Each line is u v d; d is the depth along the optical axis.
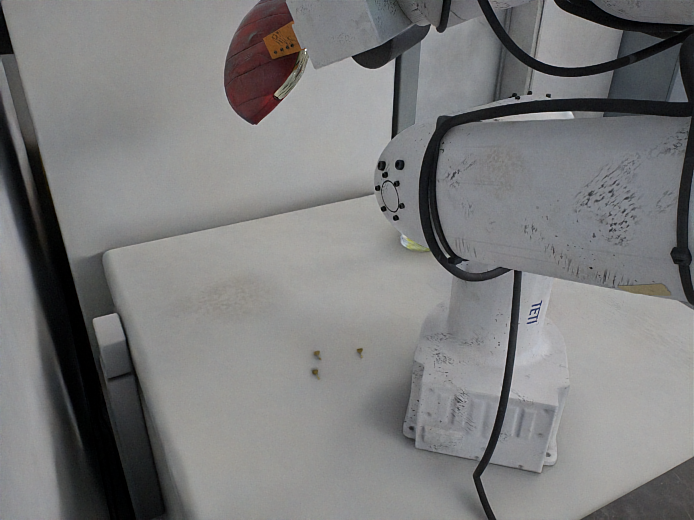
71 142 0.759
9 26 0.673
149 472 0.743
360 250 0.801
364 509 0.455
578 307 0.691
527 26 2.622
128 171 0.810
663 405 0.554
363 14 0.401
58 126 0.743
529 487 0.474
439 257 0.347
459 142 0.314
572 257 0.273
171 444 0.511
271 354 0.612
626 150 0.241
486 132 0.302
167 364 0.597
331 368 0.594
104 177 0.798
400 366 0.598
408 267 0.764
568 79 2.824
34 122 0.730
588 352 0.620
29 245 0.935
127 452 0.713
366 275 0.746
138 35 0.738
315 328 0.651
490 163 0.294
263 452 0.501
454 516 0.450
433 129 0.337
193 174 0.855
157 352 0.613
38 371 0.603
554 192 0.266
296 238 0.829
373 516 0.449
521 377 0.473
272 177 0.917
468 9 0.406
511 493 0.468
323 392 0.564
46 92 0.720
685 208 0.223
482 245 0.315
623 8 0.326
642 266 0.247
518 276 0.418
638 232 0.241
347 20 0.409
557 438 0.518
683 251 0.226
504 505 0.459
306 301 0.695
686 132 0.227
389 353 0.615
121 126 0.778
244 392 0.563
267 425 0.528
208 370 0.590
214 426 0.526
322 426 0.527
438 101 2.751
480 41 2.706
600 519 0.446
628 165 0.240
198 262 0.770
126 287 0.717
